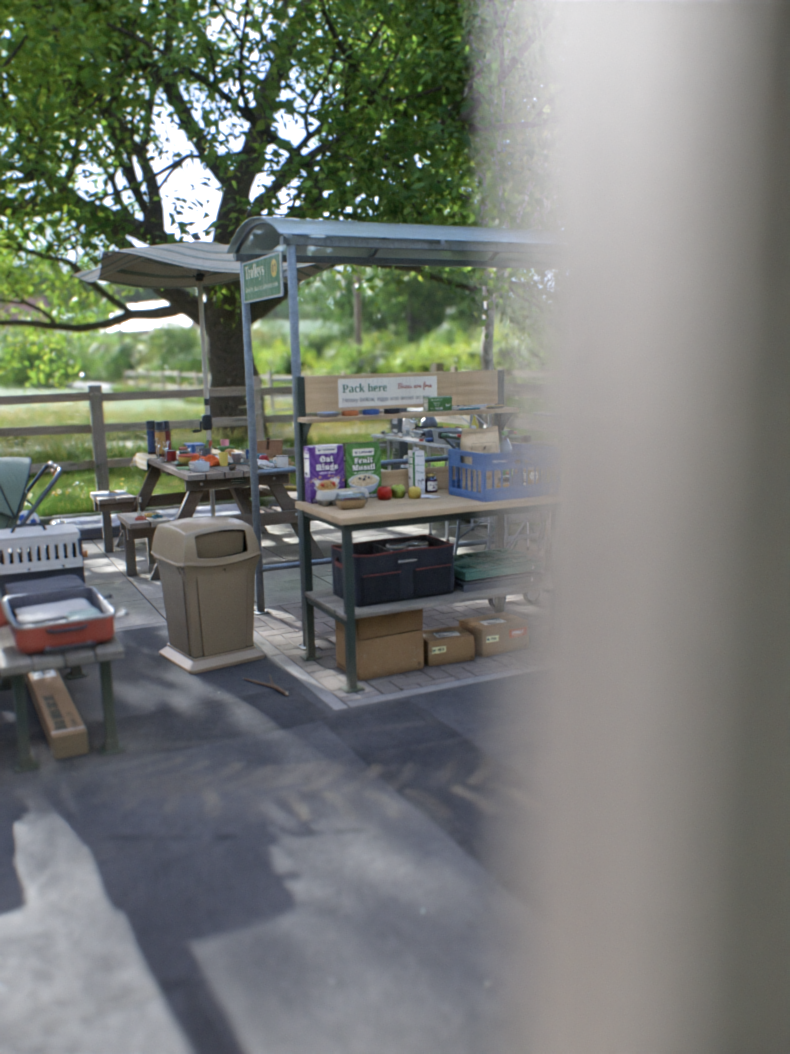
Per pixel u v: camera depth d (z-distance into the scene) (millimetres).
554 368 300
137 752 3721
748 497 255
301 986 2312
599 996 312
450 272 9223
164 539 4728
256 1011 2227
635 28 252
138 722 4031
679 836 268
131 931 2551
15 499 4623
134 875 2829
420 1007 2228
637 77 253
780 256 246
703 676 258
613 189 266
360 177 9146
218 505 9362
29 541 4310
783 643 270
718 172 234
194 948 2471
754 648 265
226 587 4703
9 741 3856
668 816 272
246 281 5255
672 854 272
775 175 241
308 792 3345
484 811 3177
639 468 268
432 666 4676
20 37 9106
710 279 239
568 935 325
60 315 16852
